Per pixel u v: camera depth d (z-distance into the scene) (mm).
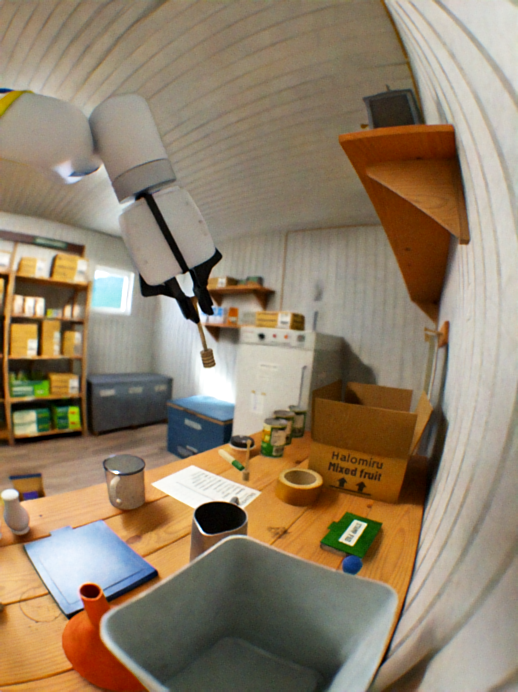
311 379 1686
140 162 236
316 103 924
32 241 2175
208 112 1047
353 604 147
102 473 1904
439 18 76
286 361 1783
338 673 113
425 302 1701
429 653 79
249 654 176
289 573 180
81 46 459
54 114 142
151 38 523
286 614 176
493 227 202
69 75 612
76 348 2436
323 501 555
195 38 556
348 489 583
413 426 497
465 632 60
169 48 596
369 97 407
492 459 160
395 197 555
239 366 2005
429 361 1085
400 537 400
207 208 2299
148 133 228
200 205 2235
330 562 354
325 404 594
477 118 145
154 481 577
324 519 484
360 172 487
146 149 233
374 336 2066
